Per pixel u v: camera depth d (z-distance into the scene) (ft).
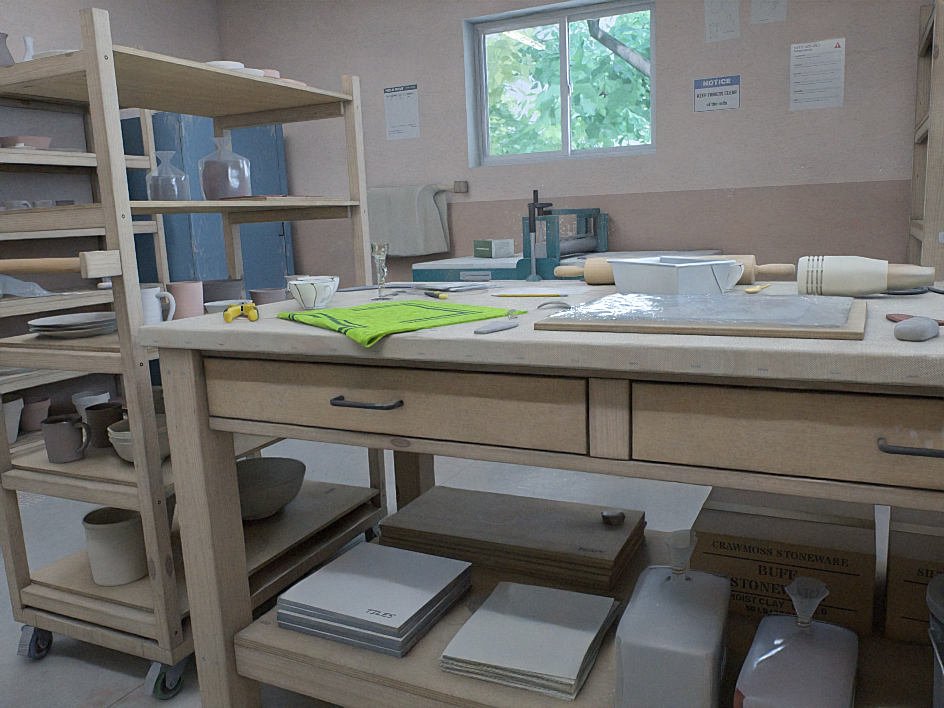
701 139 11.624
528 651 4.560
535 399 3.795
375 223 14.079
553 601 5.142
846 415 3.169
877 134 10.574
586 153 12.970
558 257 10.383
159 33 14.050
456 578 5.366
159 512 5.317
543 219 10.307
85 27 4.727
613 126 35.820
